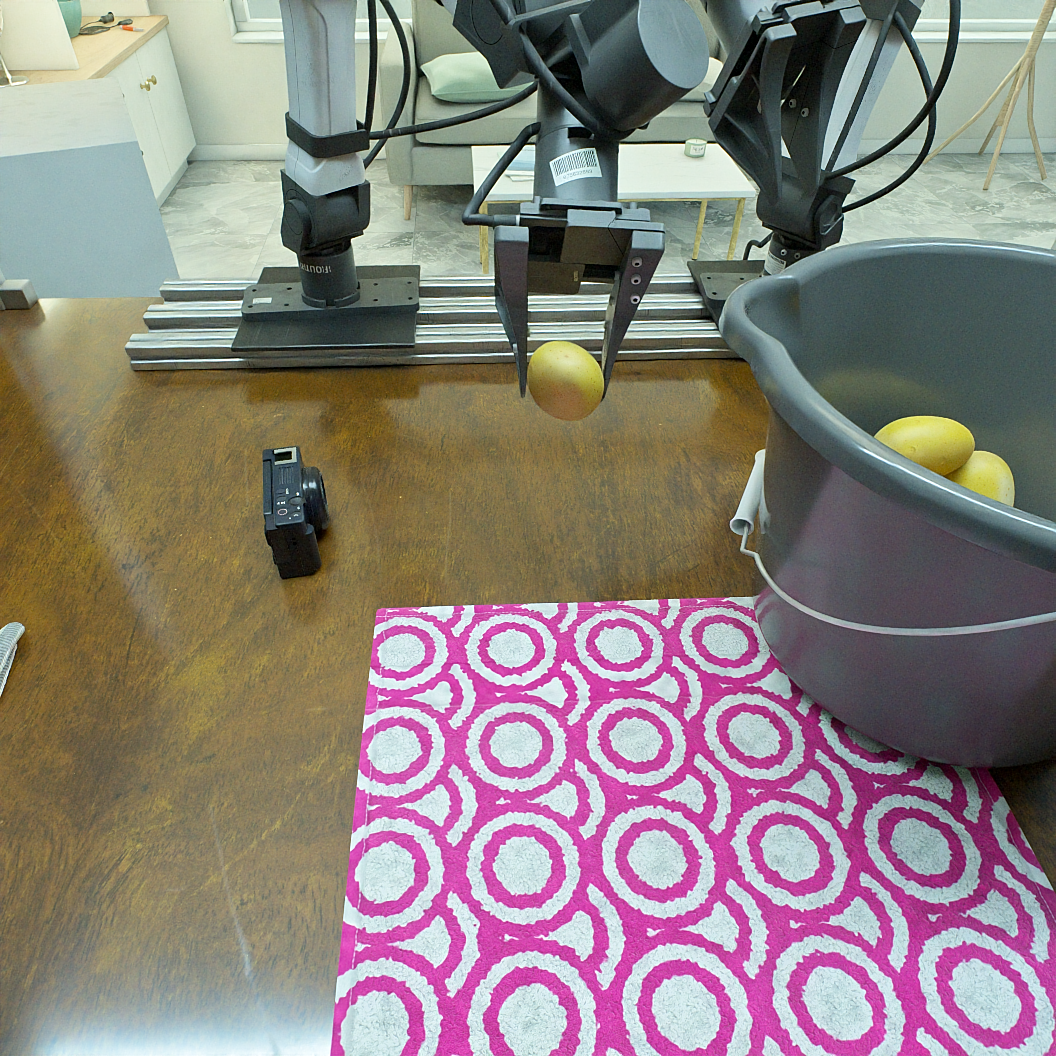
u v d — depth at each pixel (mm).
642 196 2459
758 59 558
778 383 406
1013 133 3997
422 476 733
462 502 707
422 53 3331
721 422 803
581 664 572
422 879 457
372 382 849
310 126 722
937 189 3657
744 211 3431
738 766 513
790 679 565
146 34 3089
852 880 460
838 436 370
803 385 396
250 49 3515
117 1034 402
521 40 465
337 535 673
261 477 729
